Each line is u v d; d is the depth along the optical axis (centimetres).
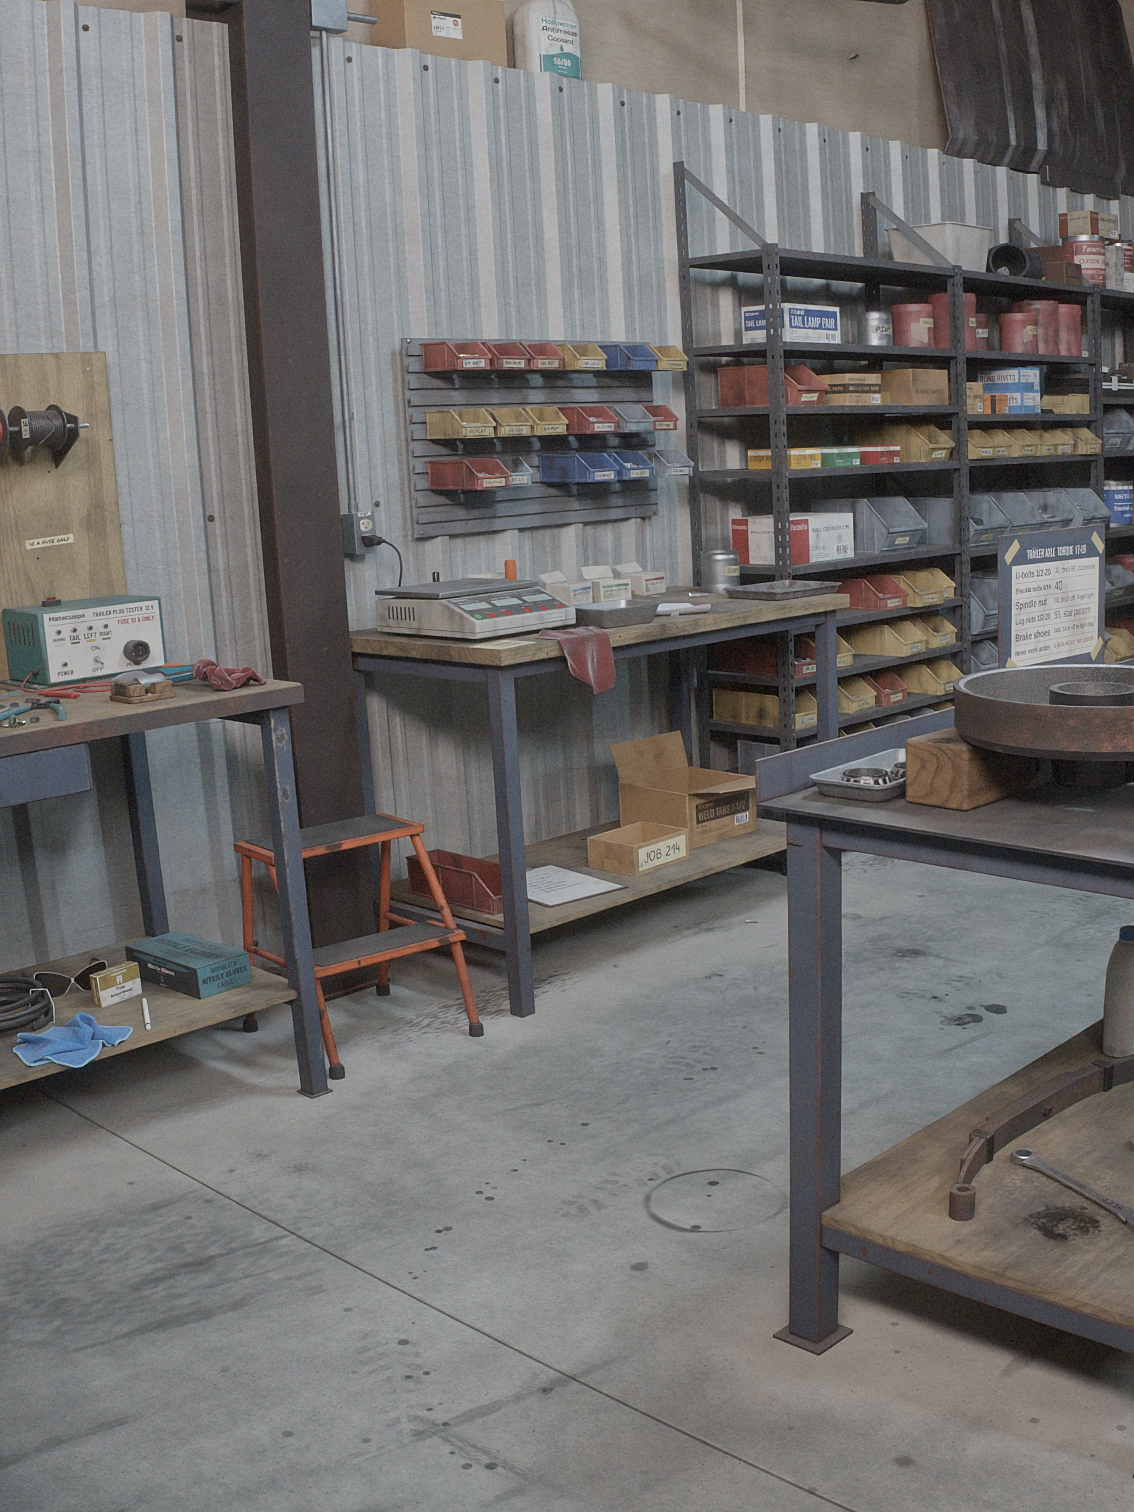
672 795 400.8
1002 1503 171.3
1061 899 408.4
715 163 439.8
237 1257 240.5
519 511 399.5
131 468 326.8
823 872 193.2
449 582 360.8
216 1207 257.8
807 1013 198.1
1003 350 508.6
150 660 310.7
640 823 399.8
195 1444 190.4
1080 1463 177.5
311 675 345.0
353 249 355.0
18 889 320.9
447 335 381.1
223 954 301.9
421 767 394.0
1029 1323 210.4
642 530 438.8
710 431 453.5
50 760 254.1
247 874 326.1
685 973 367.2
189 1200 260.5
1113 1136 220.2
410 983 368.3
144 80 314.1
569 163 401.4
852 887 429.9
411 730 390.2
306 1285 231.5
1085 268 534.3
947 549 478.2
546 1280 231.0
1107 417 563.1
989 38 537.8
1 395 298.8
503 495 395.0
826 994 197.2
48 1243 245.3
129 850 336.2
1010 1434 184.9
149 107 315.5
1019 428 561.6
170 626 338.6
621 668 439.8
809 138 468.2
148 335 324.6
